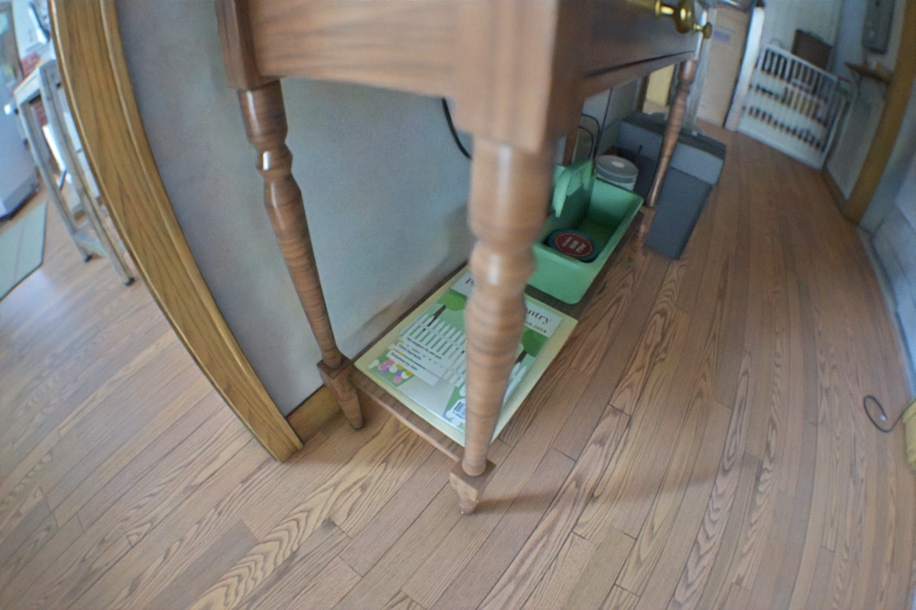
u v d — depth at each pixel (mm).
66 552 380
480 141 164
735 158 1878
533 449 668
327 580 484
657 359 814
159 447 612
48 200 1581
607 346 844
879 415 614
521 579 497
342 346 662
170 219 305
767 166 1882
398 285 726
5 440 497
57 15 123
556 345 609
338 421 701
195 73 271
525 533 555
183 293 354
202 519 525
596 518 566
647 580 474
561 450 665
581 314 665
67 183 1740
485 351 253
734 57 1998
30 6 478
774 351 817
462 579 499
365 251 607
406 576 500
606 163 850
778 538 473
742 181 1623
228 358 443
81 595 330
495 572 507
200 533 505
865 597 289
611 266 764
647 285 999
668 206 998
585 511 577
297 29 203
